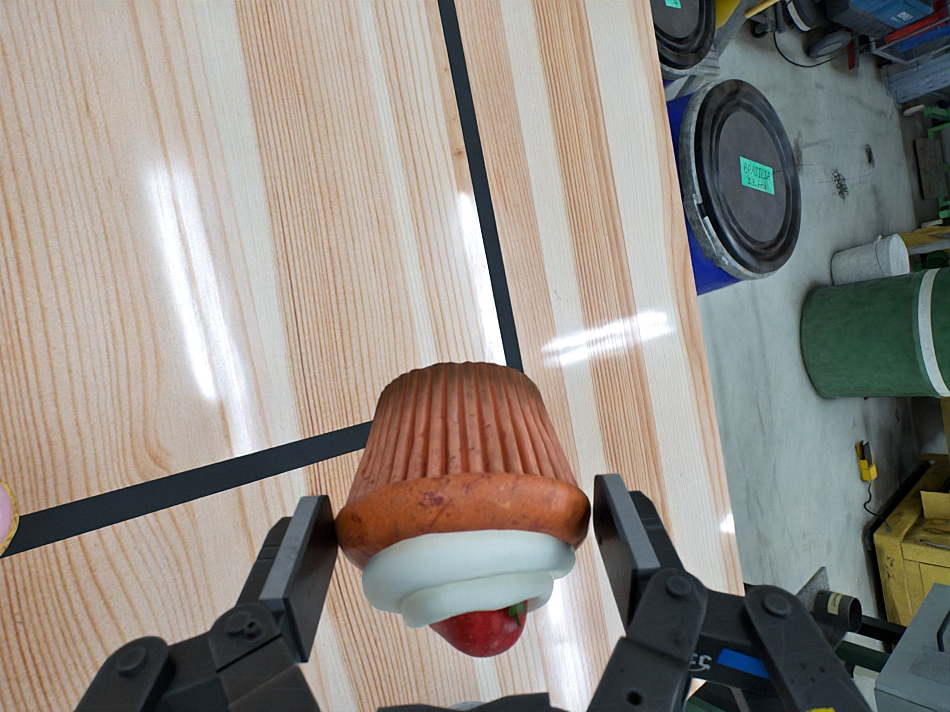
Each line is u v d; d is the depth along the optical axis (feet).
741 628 0.363
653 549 0.430
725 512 2.385
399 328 1.484
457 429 0.471
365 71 1.479
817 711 0.296
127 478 1.090
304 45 1.380
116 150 1.120
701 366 2.356
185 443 1.156
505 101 1.780
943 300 7.202
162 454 1.129
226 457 1.201
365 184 1.454
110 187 1.109
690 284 2.352
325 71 1.409
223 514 1.189
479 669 1.558
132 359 1.110
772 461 7.749
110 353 1.088
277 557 0.421
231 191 1.249
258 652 0.343
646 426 2.098
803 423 8.422
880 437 10.312
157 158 1.163
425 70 1.598
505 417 0.491
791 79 9.089
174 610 1.121
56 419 1.030
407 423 0.490
